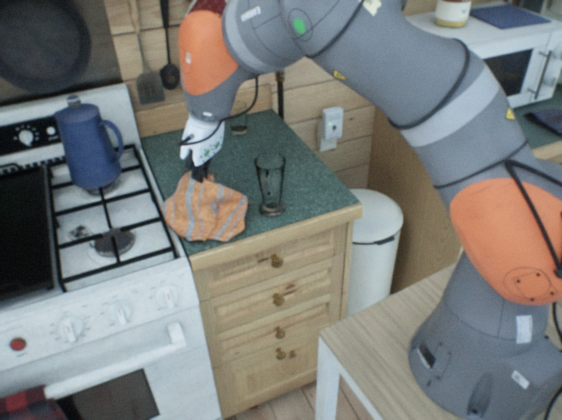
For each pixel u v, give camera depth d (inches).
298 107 68.01
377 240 64.27
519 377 29.48
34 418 39.35
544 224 22.73
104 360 43.17
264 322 55.35
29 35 48.34
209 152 41.37
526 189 22.82
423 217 69.88
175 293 41.94
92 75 53.83
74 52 50.74
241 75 35.60
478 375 31.21
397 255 79.87
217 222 46.38
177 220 45.88
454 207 24.80
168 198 46.94
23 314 38.19
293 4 21.01
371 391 34.69
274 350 59.47
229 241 44.70
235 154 56.52
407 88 22.30
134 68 55.43
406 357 36.84
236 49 28.94
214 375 57.25
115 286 40.41
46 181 53.92
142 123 58.86
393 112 23.92
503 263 23.73
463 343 30.90
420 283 42.75
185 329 45.31
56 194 51.94
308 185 51.36
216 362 55.93
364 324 39.38
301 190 50.68
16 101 52.03
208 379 51.45
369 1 20.43
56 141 53.08
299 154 56.22
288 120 68.58
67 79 50.86
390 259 68.90
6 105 51.83
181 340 42.86
